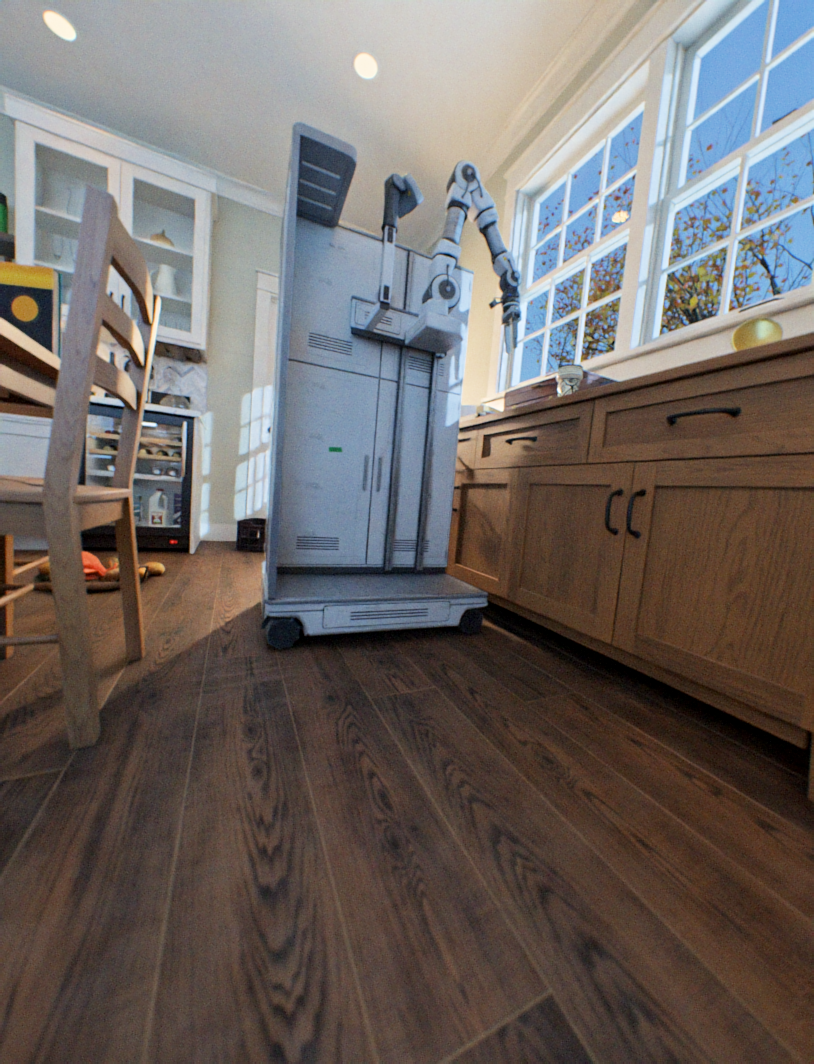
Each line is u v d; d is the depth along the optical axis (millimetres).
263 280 3036
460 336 1344
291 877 485
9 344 764
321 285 1371
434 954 416
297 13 1810
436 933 437
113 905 438
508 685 1045
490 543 1568
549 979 403
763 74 1275
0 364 809
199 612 1413
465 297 1595
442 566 1692
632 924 463
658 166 1504
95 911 430
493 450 1575
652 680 1152
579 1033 363
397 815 592
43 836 512
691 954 437
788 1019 386
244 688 919
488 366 2441
